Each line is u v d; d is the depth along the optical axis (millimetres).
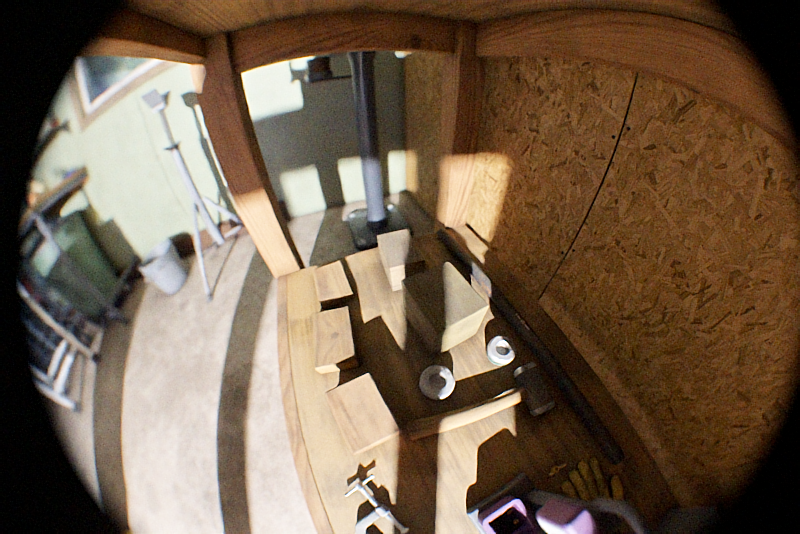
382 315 517
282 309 516
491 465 279
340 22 262
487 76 486
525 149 490
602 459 241
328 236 1099
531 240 582
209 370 539
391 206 1253
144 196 626
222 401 474
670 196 210
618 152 276
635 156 248
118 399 293
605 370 406
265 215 467
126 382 366
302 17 224
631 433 260
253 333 677
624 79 195
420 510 225
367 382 343
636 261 305
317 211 1292
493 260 659
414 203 1343
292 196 1154
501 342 445
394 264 517
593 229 387
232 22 147
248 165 372
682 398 197
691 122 127
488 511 198
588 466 236
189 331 635
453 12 273
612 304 376
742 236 99
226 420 434
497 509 191
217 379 524
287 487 338
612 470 217
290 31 237
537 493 201
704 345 170
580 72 263
